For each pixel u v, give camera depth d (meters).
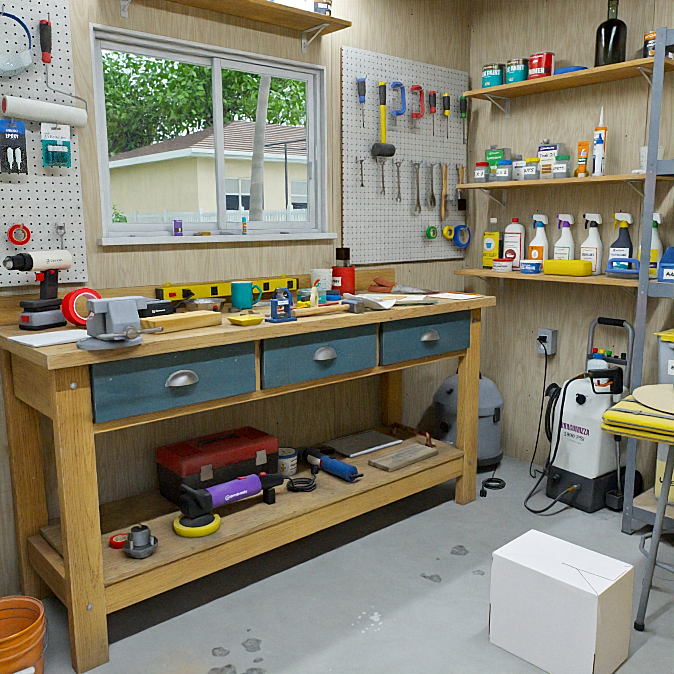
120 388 1.793
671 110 2.706
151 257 2.410
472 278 3.547
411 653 1.915
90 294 2.054
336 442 2.934
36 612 1.839
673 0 2.654
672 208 2.746
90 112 2.209
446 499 2.965
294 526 2.286
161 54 2.404
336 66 2.852
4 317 2.095
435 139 3.273
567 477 2.889
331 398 3.065
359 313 2.308
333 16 2.810
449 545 2.547
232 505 2.325
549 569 1.830
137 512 2.275
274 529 2.230
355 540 2.592
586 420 2.808
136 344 1.749
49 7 2.068
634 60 2.576
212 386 1.980
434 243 3.361
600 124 2.858
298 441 2.968
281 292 2.121
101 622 1.858
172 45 2.395
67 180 2.165
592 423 2.785
